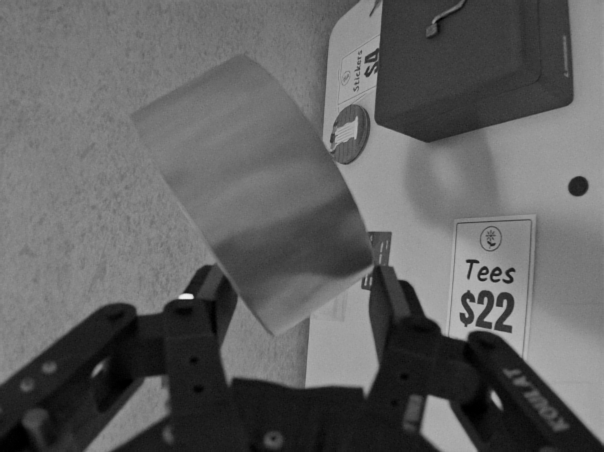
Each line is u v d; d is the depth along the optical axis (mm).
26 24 540
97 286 562
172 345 92
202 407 75
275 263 129
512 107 381
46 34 553
